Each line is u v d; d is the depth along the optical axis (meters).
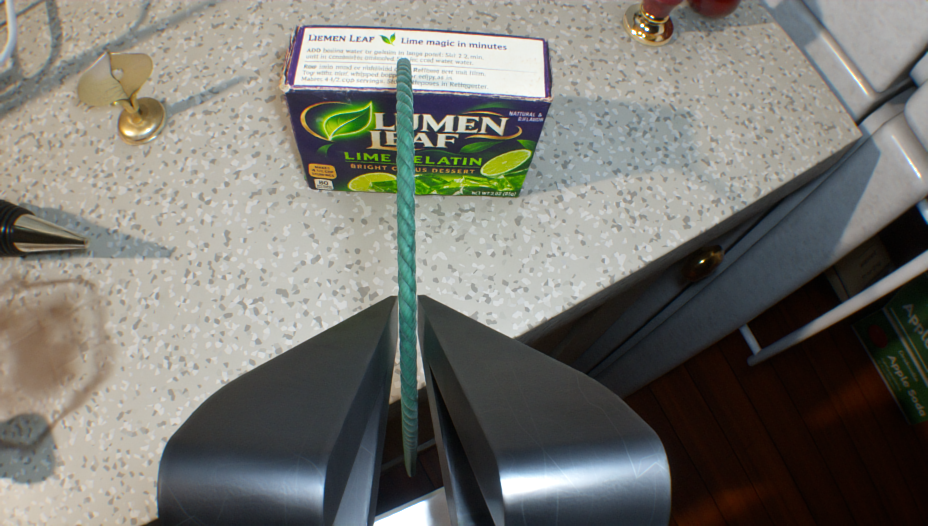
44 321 0.245
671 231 0.280
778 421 1.184
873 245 1.229
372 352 0.107
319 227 0.269
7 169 0.267
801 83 0.317
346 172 0.258
